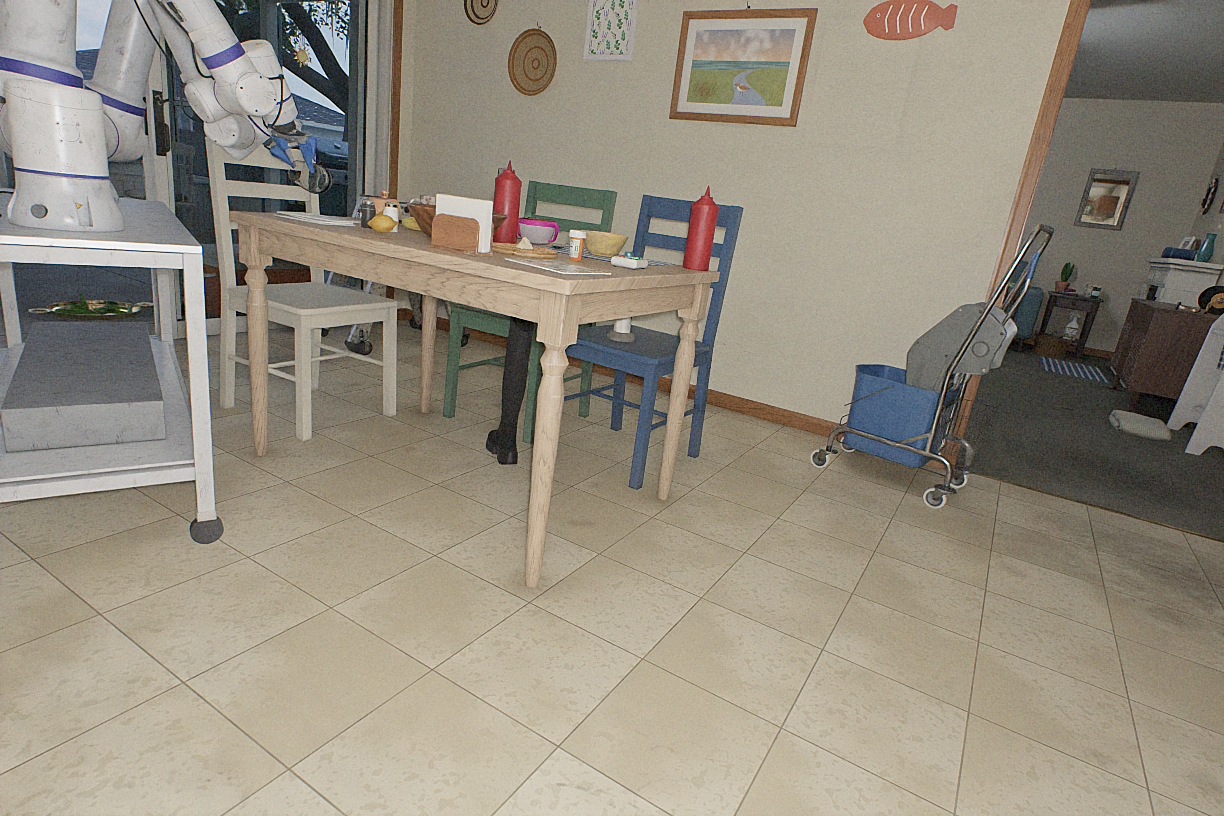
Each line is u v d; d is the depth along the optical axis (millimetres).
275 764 1069
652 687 1349
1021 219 2568
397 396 2891
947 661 1558
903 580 1899
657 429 2905
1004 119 2545
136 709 1137
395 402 2654
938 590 1870
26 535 1577
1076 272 6930
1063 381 5299
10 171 5278
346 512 1871
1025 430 3682
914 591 1848
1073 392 4912
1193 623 1872
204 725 1124
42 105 1338
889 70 2713
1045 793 1212
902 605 1770
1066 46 2402
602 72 3368
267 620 1396
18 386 1598
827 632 1608
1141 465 3311
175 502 1807
